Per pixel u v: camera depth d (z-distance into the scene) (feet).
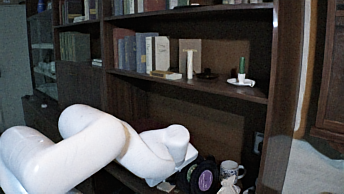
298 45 2.688
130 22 4.719
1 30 9.552
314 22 2.750
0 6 9.316
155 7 3.713
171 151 2.204
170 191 3.400
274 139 2.549
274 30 2.153
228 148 3.999
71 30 6.624
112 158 1.336
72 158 1.103
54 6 6.126
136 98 5.163
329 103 2.756
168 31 4.523
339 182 2.803
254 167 3.682
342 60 2.557
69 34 5.939
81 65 5.261
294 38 2.537
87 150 1.169
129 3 3.927
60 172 1.052
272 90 2.281
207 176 3.197
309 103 2.987
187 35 4.212
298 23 2.590
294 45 2.567
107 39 4.424
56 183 1.041
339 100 2.658
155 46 3.802
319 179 3.004
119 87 4.806
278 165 2.893
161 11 3.196
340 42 2.537
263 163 2.476
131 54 4.229
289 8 2.303
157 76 3.574
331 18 2.203
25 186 0.974
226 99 3.869
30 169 0.970
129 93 5.008
